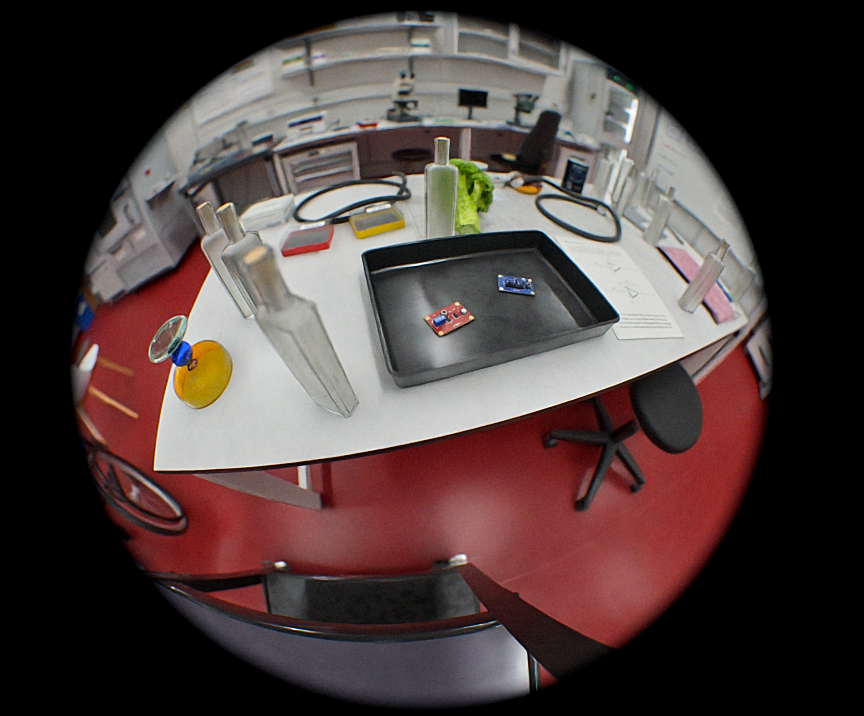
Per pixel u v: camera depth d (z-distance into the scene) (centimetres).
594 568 69.8
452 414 30.7
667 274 48.9
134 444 93.3
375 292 41.4
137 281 162.0
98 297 171.6
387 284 42.7
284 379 33.4
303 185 174.7
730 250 44.0
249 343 36.9
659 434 51.9
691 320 40.0
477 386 32.6
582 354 35.1
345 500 90.7
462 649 20.1
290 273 46.0
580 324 37.9
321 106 162.0
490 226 53.9
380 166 233.1
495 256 47.1
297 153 154.6
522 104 152.7
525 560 76.2
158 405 109.1
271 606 50.9
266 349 36.2
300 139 153.2
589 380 32.7
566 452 98.7
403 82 128.3
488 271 44.5
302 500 72.9
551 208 62.0
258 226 56.9
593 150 176.2
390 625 24.6
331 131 157.7
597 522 80.8
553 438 96.7
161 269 168.4
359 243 50.5
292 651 18.2
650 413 54.9
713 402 103.8
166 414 29.7
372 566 76.9
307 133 154.4
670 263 51.9
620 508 82.3
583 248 50.6
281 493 61.1
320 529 83.8
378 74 146.1
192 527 75.9
